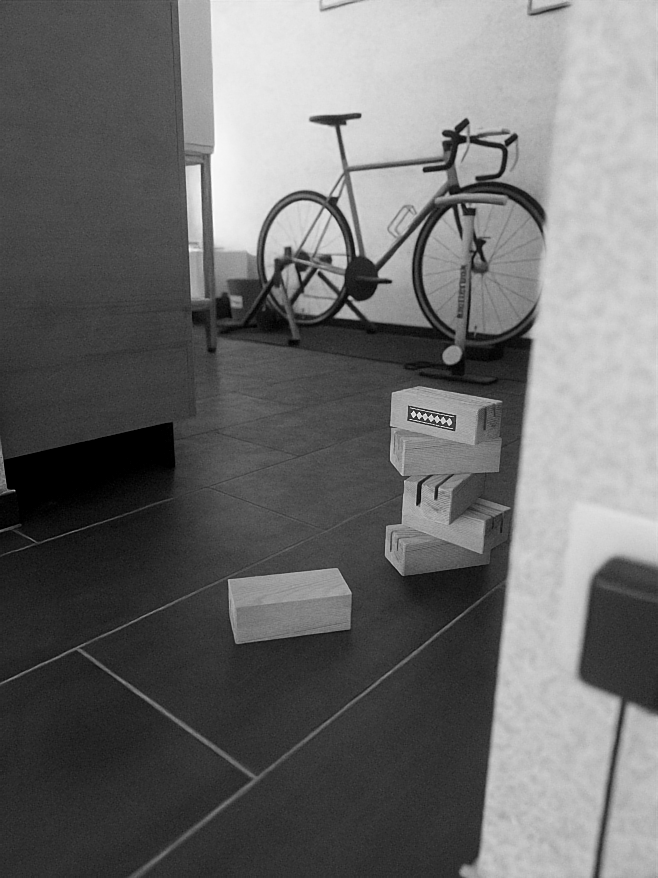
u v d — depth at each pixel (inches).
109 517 45.73
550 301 13.08
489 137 117.77
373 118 131.97
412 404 37.81
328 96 137.68
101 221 46.80
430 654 31.06
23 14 40.32
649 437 12.43
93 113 44.83
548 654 14.78
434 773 24.07
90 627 32.75
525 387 90.15
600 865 13.73
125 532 43.44
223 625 33.12
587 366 12.89
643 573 12.02
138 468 55.63
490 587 37.24
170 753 24.80
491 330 125.31
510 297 121.52
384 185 133.58
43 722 26.28
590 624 12.29
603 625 12.11
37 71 41.58
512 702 15.67
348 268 123.33
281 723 26.44
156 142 48.85
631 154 11.62
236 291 149.90
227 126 157.72
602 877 15.10
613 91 11.60
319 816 22.19
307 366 102.71
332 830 21.67
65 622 33.14
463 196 88.44
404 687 28.72
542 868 16.13
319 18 135.11
